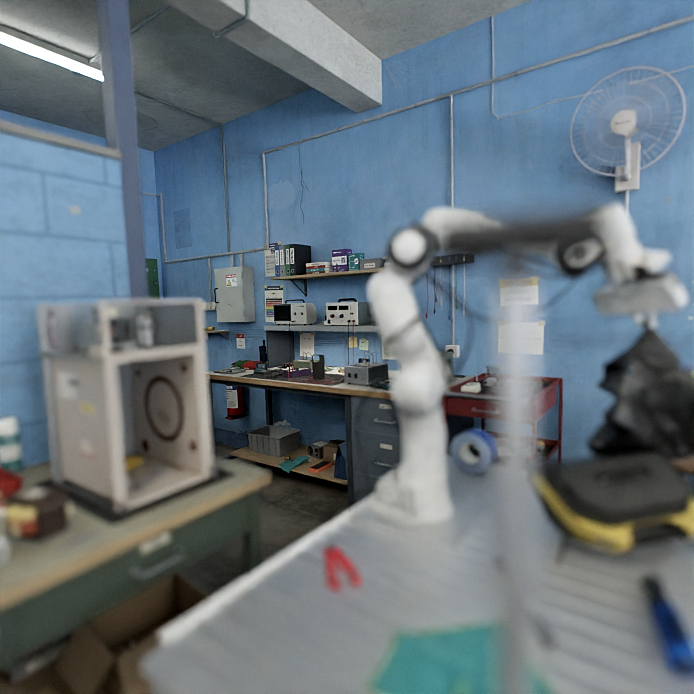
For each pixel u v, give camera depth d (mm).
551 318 2469
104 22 1604
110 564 973
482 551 989
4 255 1357
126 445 1431
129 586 1010
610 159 2075
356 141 3092
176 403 1299
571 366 2433
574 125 2318
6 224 1359
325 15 2455
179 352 1183
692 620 761
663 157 2117
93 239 1564
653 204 2156
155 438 1383
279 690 646
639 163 2155
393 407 2320
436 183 2783
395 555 984
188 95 3325
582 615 781
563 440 2492
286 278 3309
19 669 1197
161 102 3381
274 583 903
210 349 4244
